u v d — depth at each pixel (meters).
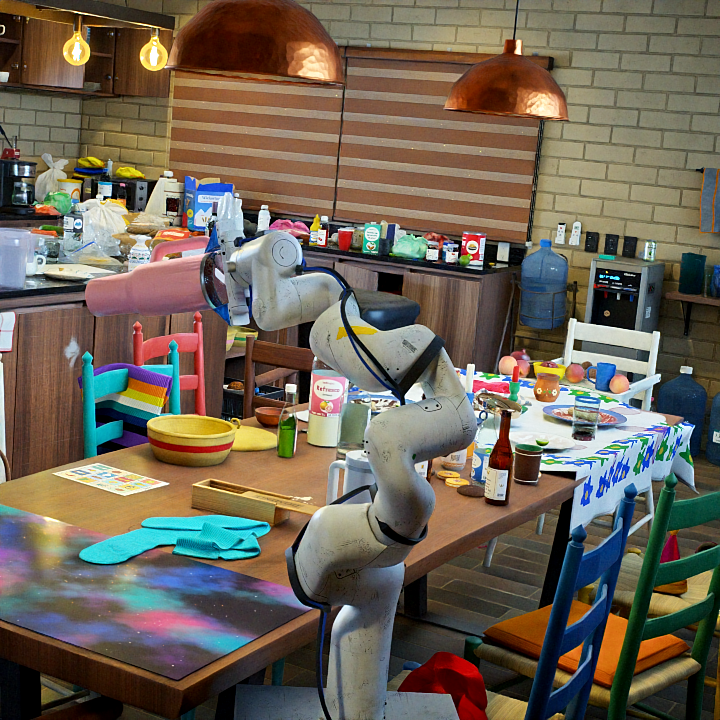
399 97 7.985
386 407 4.023
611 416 4.143
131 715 3.477
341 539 1.842
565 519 4.064
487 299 7.355
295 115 8.363
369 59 8.059
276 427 3.644
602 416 4.164
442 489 3.160
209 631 2.142
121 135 9.140
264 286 1.994
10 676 2.693
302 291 2.010
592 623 2.420
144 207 8.655
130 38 8.885
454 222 7.892
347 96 8.162
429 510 1.812
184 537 2.548
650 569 2.702
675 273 7.312
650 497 5.132
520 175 7.650
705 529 5.763
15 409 4.841
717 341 7.237
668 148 7.260
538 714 2.292
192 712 3.317
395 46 8.021
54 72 8.105
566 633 2.311
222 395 6.050
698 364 7.302
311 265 7.759
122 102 9.108
